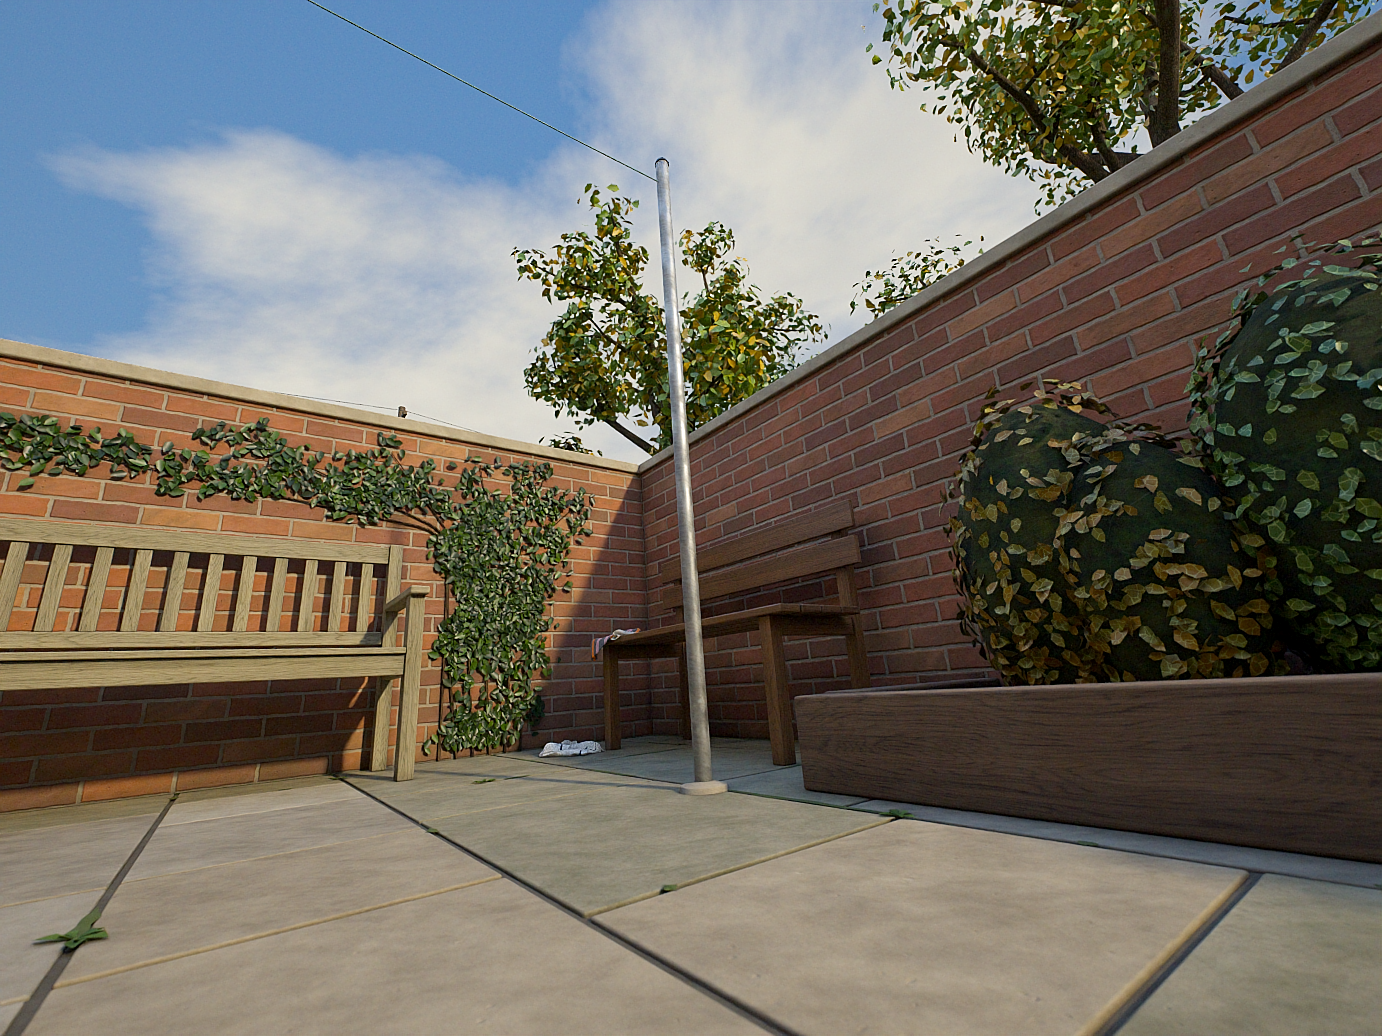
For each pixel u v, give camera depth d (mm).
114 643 1889
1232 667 937
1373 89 1236
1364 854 642
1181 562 967
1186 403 1425
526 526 2944
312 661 1826
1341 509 838
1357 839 647
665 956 532
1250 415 965
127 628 1923
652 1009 445
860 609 2108
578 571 3048
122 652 1567
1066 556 1111
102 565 1929
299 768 2148
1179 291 1464
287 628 2242
